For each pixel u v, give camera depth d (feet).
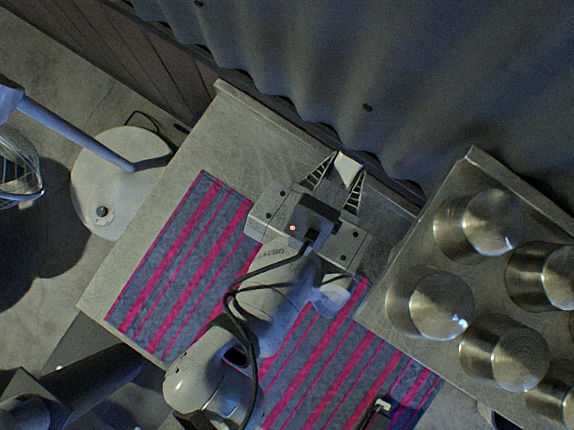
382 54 1.657
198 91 3.919
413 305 1.604
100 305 3.222
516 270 1.783
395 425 3.158
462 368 1.838
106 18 3.446
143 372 5.901
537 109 1.441
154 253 3.228
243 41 2.474
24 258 6.026
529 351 1.593
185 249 3.230
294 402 3.170
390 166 2.745
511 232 1.618
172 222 3.241
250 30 2.140
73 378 4.046
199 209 3.246
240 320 1.974
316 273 2.130
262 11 1.915
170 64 3.629
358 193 2.347
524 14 1.067
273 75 2.609
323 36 1.795
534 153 1.588
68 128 4.092
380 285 1.858
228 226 3.239
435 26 1.341
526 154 1.637
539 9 1.004
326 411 3.166
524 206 1.821
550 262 1.612
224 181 3.271
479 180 1.882
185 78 3.766
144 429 5.858
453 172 1.883
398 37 1.477
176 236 3.236
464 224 1.622
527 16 1.059
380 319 1.850
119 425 5.860
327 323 3.201
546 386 1.717
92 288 3.229
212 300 3.209
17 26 6.219
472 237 1.617
